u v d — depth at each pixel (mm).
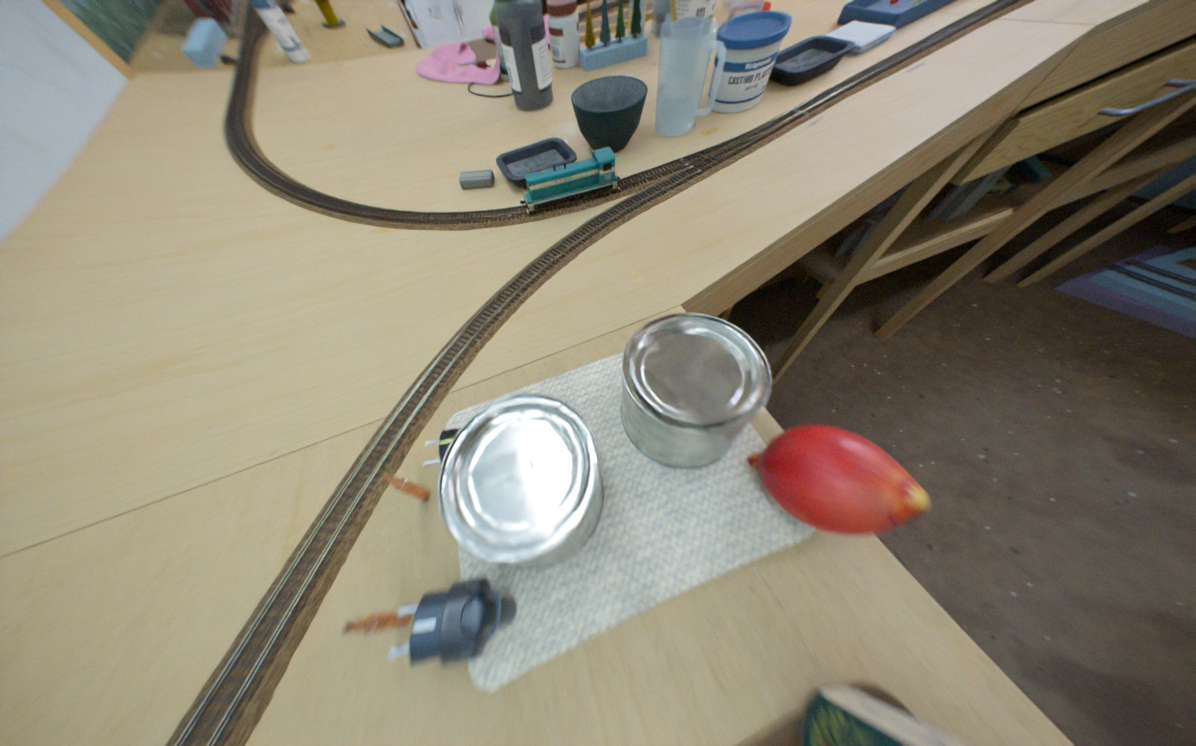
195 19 1086
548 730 218
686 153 579
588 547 263
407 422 332
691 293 405
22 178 598
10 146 609
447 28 3793
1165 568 1121
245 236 539
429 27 3747
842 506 209
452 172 614
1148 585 1102
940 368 1472
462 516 208
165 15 1096
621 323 389
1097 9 621
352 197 588
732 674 224
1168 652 1038
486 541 195
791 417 1402
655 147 600
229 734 232
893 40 688
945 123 531
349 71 896
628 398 254
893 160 502
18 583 300
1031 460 1270
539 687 227
